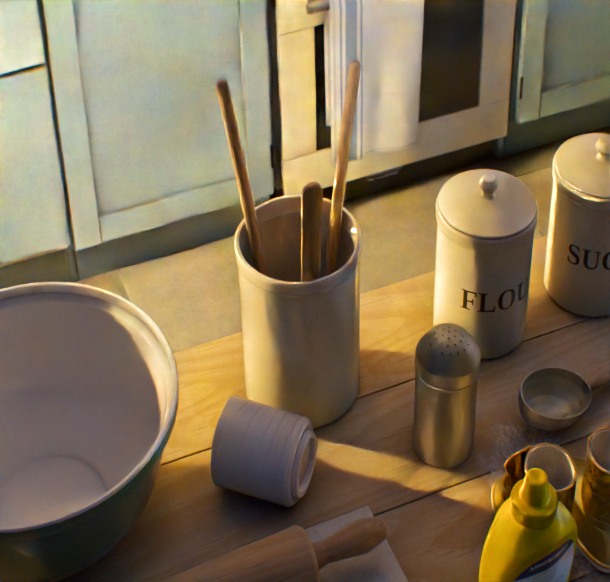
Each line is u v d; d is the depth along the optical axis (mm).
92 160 2755
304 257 1245
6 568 1141
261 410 1272
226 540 1262
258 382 1351
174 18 2660
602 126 3366
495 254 1353
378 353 1446
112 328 1308
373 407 1386
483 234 1343
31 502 1290
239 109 2834
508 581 1059
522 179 3220
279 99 2866
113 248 2966
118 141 2756
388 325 1478
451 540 1256
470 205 1370
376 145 2936
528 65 3073
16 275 2901
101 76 2662
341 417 1377
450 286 1398
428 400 1281
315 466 1328
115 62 2659
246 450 1251
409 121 2917
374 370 1427
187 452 1346
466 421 1295
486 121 3117
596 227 1410
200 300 2919
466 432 1304
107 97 2693
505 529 1063
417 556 1243
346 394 1364
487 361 1432
